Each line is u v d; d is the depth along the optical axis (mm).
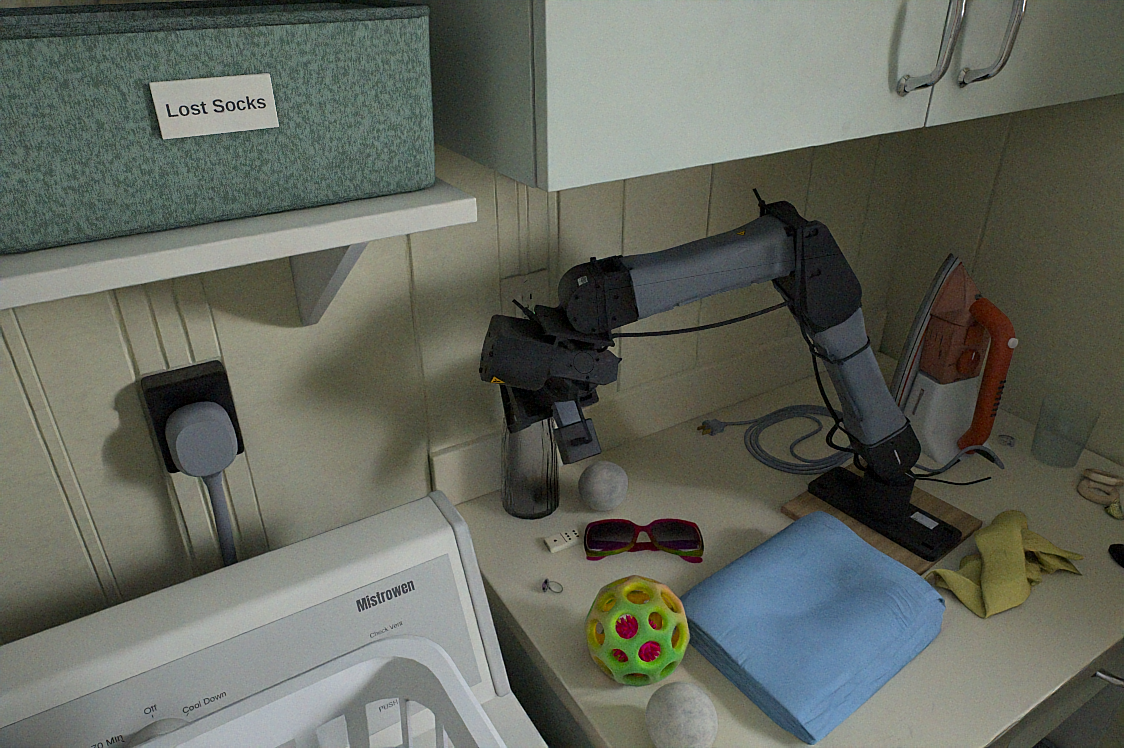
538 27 539
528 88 569
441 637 770
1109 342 1118
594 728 766
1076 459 1154
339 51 522
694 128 635
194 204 518
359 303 888
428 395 989
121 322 767
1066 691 819
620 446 1195
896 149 1275
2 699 606
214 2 639
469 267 944
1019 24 729
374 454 983
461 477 1055
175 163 501
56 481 793
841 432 1224
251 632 688
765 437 1214
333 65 524
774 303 1272
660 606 771
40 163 464
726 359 1253
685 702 710
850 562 887
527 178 605
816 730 733
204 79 485
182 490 868
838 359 867
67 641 655
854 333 848
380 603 742
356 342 906
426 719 762
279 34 499
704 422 1224
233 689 681
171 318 787
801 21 648
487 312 985
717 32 608
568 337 780
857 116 730
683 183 1067
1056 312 1173
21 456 765
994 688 799
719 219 1130
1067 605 898
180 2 627
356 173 564
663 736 704
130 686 644
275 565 734
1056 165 1120
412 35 541
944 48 698
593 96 573
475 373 1014
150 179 498
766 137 680
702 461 1158
